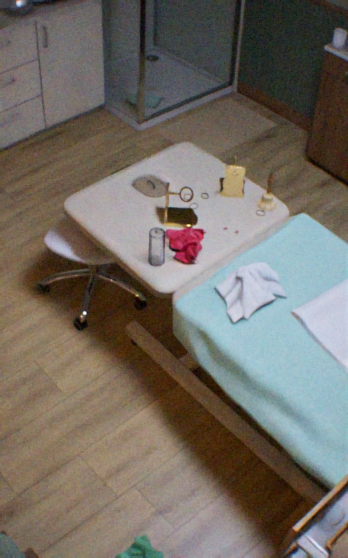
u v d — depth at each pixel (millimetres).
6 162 3715
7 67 3337
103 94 3986
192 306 2138
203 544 2166
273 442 2471
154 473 2369
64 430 2489
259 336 2057
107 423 2519
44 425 2501
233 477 2362
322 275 2255
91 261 2584
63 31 3444
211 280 2223
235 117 4101
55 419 2523
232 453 2436
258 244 2356
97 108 4122
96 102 3988
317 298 2143
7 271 3088
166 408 2576
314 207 3485
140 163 2697
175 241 2318
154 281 2226
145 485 2332
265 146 3884
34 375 2669
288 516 2244
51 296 2982
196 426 2520
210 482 2346
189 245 2287
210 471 2379
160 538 2181
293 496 2303
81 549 2139
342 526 1459
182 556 2132
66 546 2144
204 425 2524
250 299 2101
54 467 2371
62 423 2511
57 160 3730
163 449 2444
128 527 2208
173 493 2311
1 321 2868
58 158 3744
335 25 3372
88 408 2566
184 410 2572
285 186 3607
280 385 1926
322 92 3340
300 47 3675
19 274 3076
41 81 3572
